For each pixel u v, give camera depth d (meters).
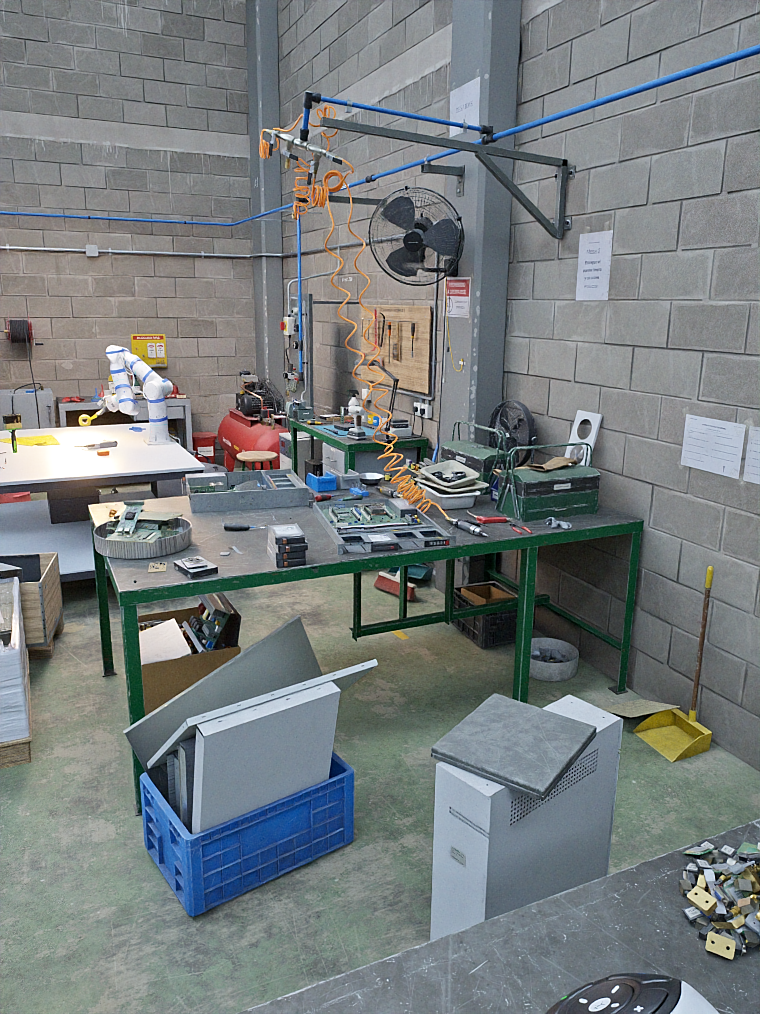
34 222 7.187
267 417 6.849
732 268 2.974
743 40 2.835
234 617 3.543
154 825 2.542
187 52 7.394
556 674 3.785
